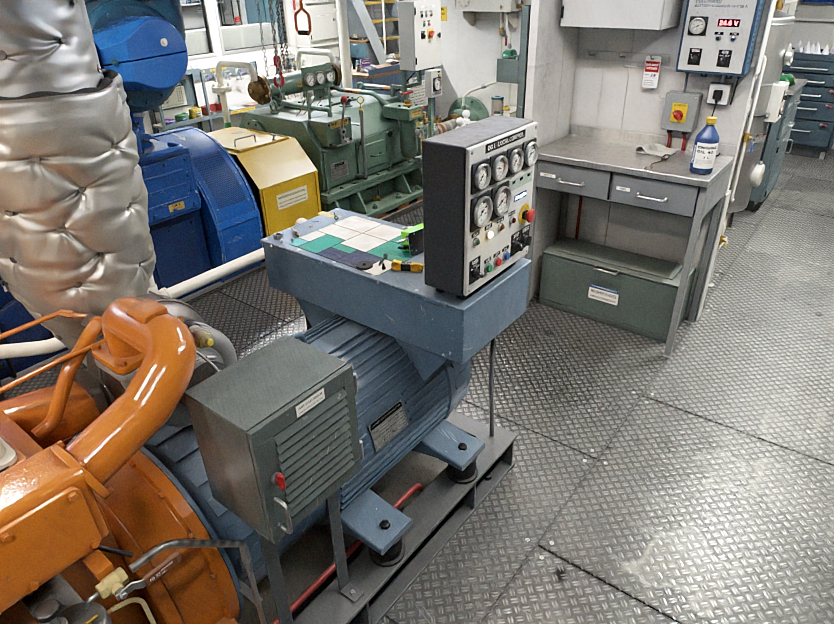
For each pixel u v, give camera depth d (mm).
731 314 3179
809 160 5656
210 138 3569
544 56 2692
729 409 2498
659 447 2313
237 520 1406
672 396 2586
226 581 1334
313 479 1244
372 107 4436
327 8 6395
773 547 1896
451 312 1608
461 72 5919
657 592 1772
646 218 3077
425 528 1822
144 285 1538
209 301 3458
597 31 2846
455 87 6033
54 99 1179
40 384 2780
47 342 1774
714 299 3327
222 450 1170
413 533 1807
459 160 1402
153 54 2467
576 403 2563
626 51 2803
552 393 2628
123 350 1236
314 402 1175
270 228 3737
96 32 2397
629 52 2796
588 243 3248
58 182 1248
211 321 3256
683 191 2485
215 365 1376
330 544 1917
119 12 2495
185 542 1110
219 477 1242
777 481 2140
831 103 5755
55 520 941
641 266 2969
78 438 1023
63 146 1217
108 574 1007
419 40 4270
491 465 2059
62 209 1275
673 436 2365
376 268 1801
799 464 2210
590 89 2982
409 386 1829
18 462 1048
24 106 1156
